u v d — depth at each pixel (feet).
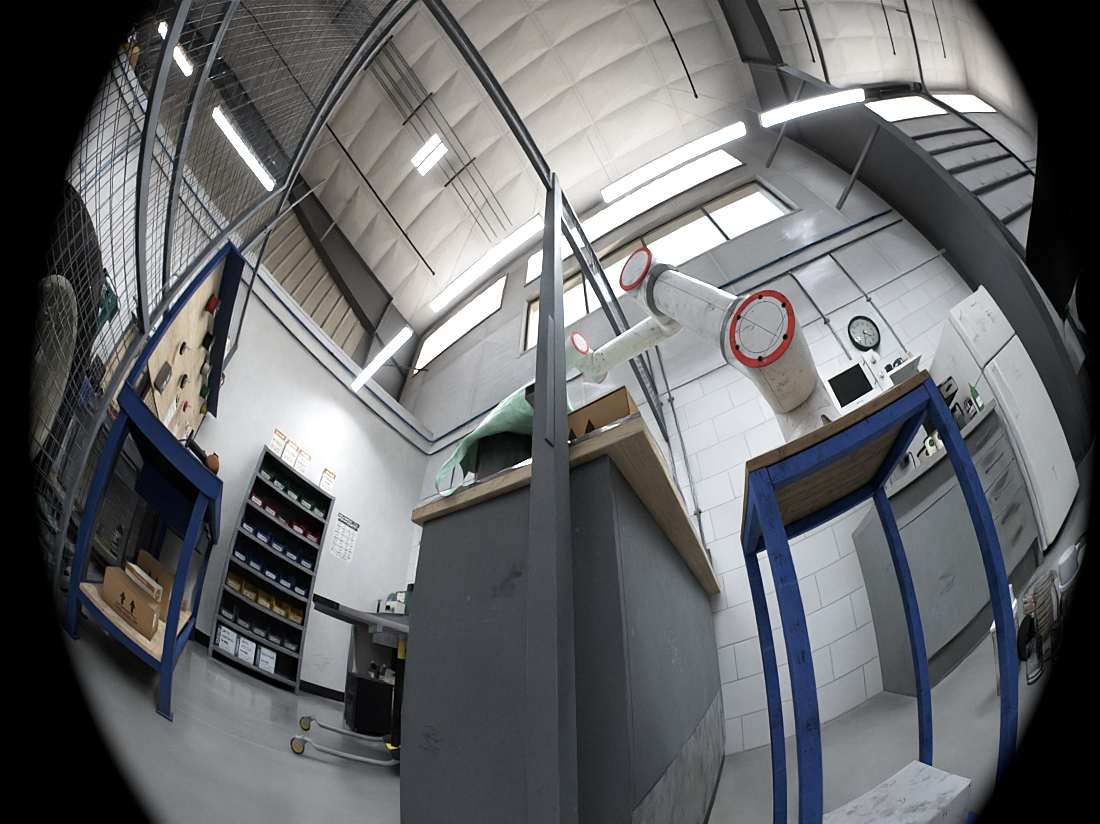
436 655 1.816
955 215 3.075
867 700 2.613
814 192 8.834
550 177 4.641
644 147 15.789
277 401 8.140
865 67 7.738
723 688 4.568
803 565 4.805
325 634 7.307
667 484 2.208
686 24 10.455
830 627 3.871
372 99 12.952
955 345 2.736
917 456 3.631
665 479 2.157
